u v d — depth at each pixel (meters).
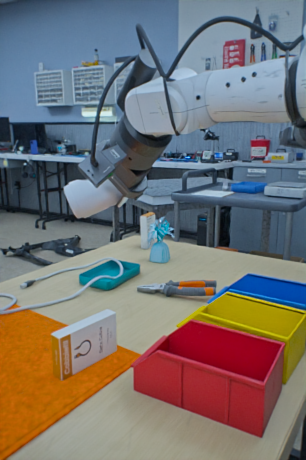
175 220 1.723
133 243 1.342
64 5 4.693
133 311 0.823
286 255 1.488
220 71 0.502
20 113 5.458
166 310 0.828
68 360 0.589
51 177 5.358
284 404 0.544
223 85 0.486
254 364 0.582
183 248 1.283
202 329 0.614
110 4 4.353
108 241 4.241
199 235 3.851
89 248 3.977
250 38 3.586
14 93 5.443
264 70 0.451
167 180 2.984
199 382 0.511
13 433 0.484
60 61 4.892
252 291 0.836
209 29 3.816
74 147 4.914
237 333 0.585
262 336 0.592
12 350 0.670
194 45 3.906
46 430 0.495
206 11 3.778
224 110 0.497
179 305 0.852
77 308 0.839
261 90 0.451
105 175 0.596
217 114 0.508
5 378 0.594
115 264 1.089
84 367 0.616
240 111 0.485
